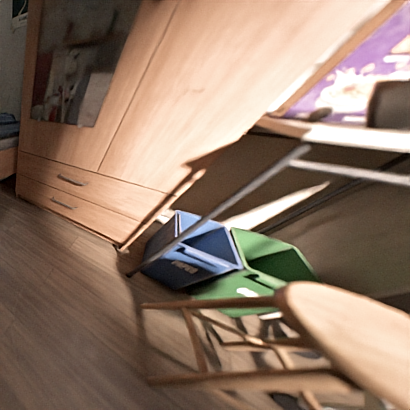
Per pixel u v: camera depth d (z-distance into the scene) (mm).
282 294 342
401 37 358
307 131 332
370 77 398
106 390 513
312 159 699
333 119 453
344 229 627
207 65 462
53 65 717
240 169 843
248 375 350
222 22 417
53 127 864
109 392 510
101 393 508
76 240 1043
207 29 435
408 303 486
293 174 747
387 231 532
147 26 498
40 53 727
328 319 299
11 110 1617
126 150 696
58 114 809
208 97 488
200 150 553
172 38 479
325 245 648
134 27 516
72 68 676
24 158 1117
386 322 300
